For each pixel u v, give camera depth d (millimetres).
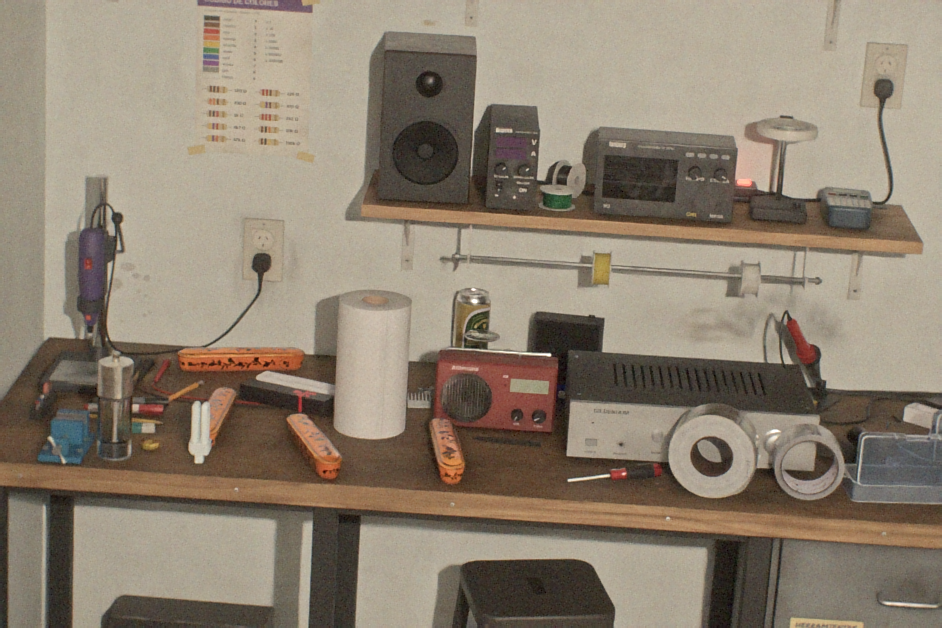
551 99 4097
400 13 4059
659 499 3638
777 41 4058
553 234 4167
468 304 4117
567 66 4079
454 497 3609
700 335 4215
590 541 4335
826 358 4223
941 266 4168
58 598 4305
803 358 4075
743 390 3855
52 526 4264
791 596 3687
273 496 3615
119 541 4356
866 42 4055
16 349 4016
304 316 4221
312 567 3708
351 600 4294
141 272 4204
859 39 4054
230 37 4076
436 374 3871
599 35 4062
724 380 4004
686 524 3613
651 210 3893
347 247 4182
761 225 3920
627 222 3880
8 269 3911
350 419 3819
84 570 4374
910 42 4054
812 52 4062
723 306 4199
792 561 3670
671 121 4103
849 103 4087
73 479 3614
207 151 4136
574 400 3747
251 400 3956
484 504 3611
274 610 4389
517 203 3885
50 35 4083
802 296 4190
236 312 4222
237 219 4172
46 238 4190
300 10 4059
